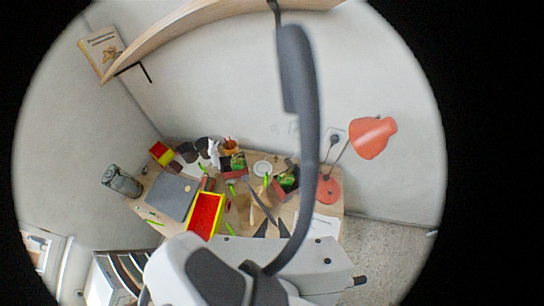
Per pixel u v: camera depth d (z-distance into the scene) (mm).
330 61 208
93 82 363
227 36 255
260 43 249
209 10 121
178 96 542
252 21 197
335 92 274
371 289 403
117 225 683
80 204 430
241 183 593
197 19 158
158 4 158
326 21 123
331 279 51
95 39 169
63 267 225
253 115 505
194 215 467
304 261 70
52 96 184
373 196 545
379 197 518
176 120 723
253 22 199
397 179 337
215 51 309
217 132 694
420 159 179
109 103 504
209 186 551
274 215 475
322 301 52
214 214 486
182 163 757
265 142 620
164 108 655
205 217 486
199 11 115
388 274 386
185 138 876
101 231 556
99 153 528
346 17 86
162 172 722
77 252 360
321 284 54
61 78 189
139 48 195
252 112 493
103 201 582
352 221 859
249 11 161
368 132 182
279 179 437
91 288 304
